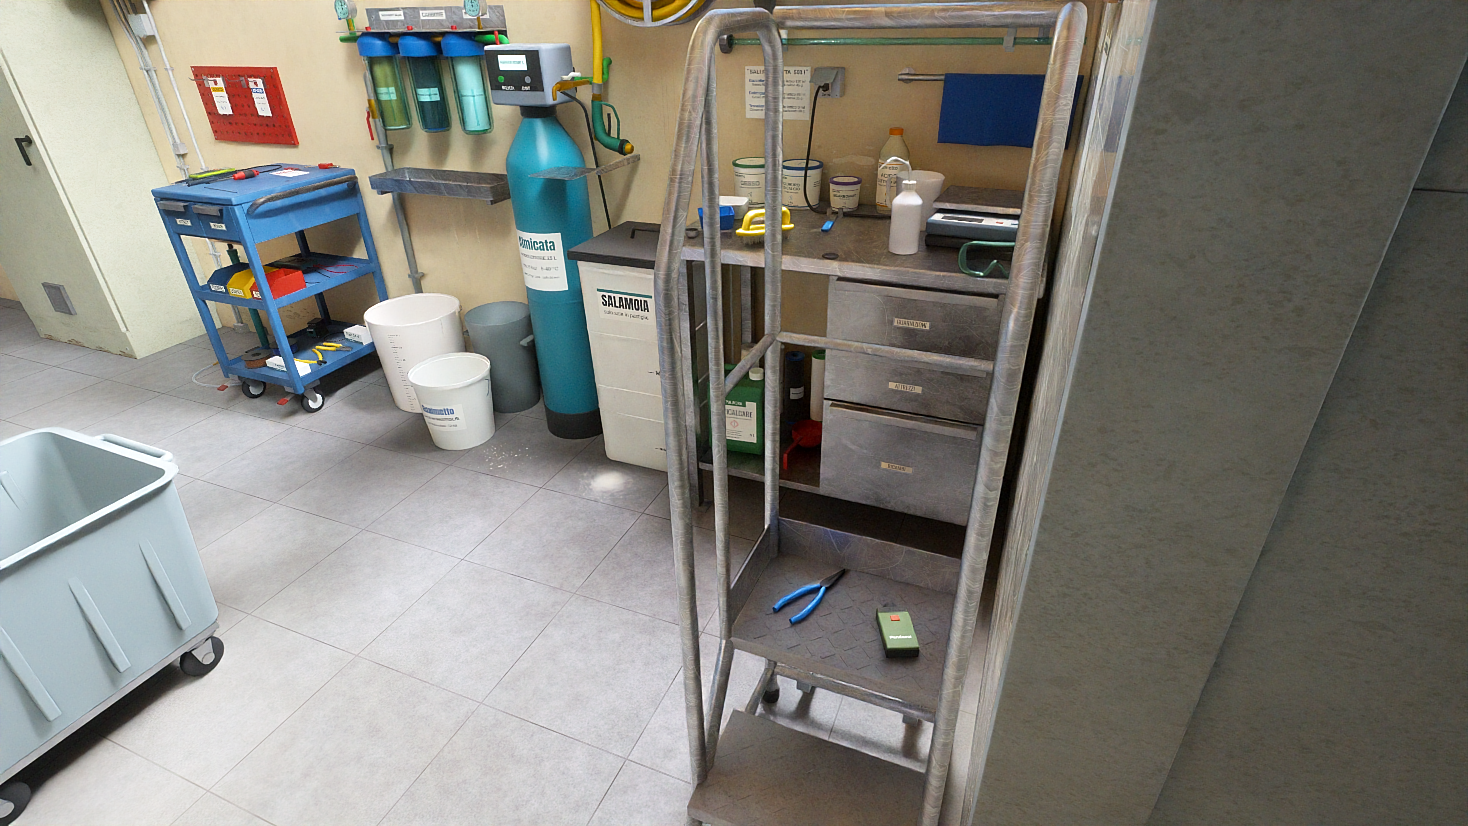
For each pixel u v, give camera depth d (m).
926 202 1.970
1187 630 0.606
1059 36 0.725
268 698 1.781
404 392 2.980
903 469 2.020
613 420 2.584
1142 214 0.481
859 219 2.134
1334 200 0.439
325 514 2.429
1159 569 0.591
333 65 2.855
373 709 1.747
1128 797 0.711
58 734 1.549
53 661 1.504
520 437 2.839
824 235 1.996
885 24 1.002
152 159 3.466
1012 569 1.212
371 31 2.528
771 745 1.394
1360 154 0.425
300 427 2.941
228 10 2.931
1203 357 0.507
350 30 2.612
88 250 3.306
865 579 1.471
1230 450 0.528
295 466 2.689
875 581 1.466
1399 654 0.592
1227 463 0.533
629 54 2.378
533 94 2.252
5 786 1.495
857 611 1.395
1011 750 0.742
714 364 1.070
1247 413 0.512
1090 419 0.557
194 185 2.747
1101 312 0.519
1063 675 0.675
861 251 1.862
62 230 3.291
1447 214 0.455
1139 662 0.637
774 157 1.144
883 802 1.291
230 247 3.322
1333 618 0.598
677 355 0.922
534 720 1.711
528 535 2.311
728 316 2.682
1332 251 0.451
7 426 2.996
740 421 2.311
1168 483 0.556
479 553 2.240
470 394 2.676
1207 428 0.527
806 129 2.269
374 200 3.092
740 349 2.727
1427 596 0.563
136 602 1.631
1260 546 0.551
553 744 1.655
